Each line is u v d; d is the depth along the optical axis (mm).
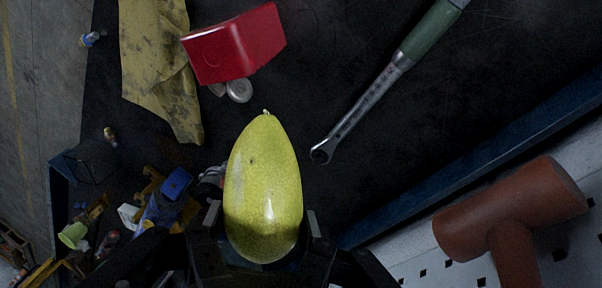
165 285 1262
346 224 585
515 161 384
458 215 268
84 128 723
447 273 334
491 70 350
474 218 254
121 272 114
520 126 354
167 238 145
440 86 382
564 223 254
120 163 751
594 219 233
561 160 323
